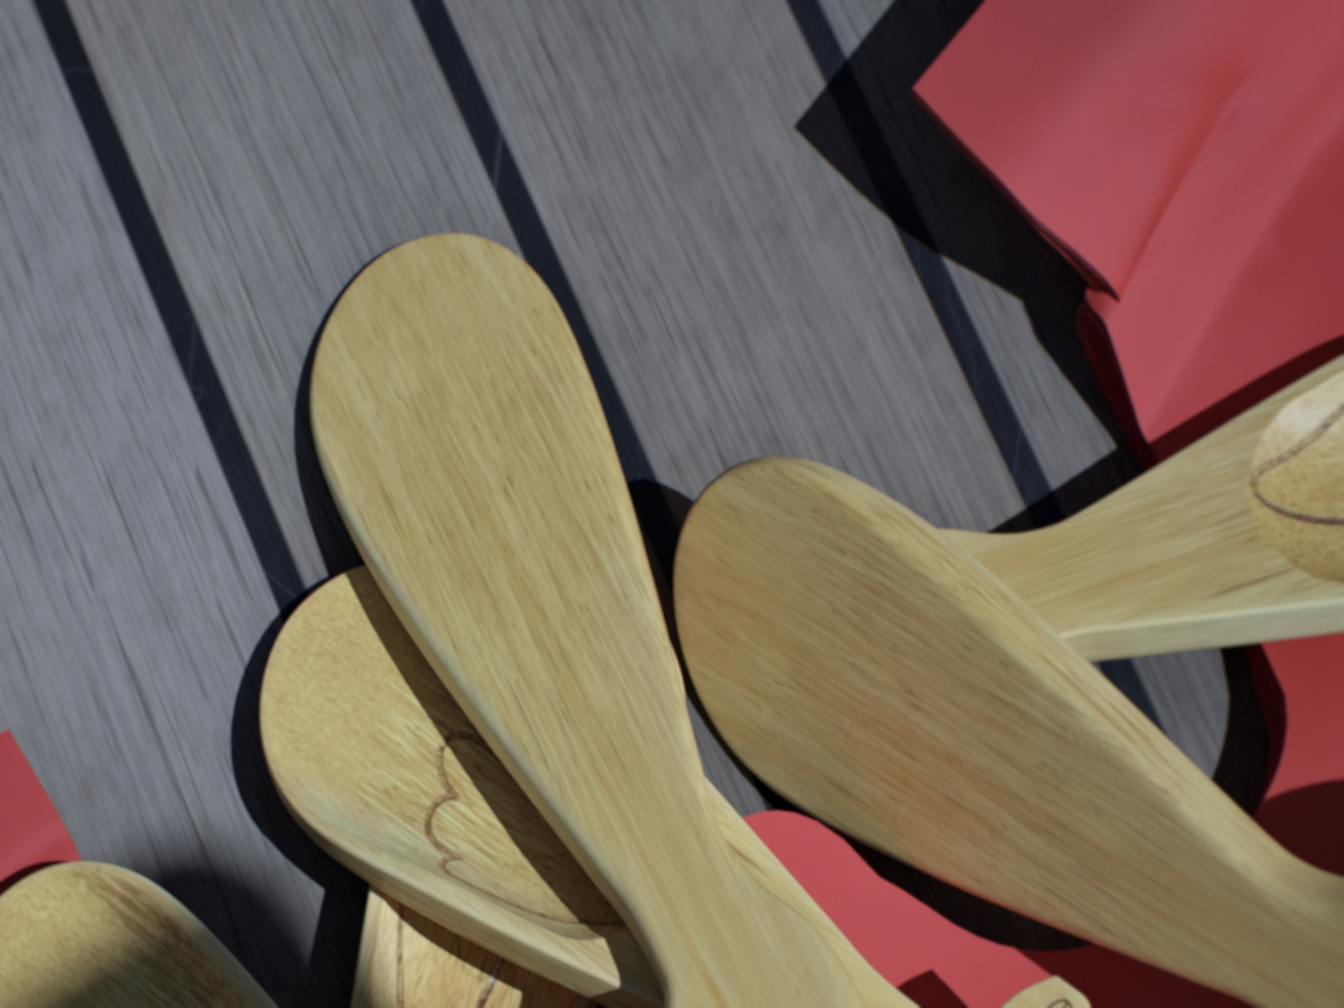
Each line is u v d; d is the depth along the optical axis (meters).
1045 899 0.426
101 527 0.466
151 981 0.423
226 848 0.454
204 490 0.467
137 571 0.464
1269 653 0.455
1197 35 0.461
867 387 0.472
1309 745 0.448
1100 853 0.417
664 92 0.483
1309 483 0.450
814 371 0.473
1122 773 0.411
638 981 0.421
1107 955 0.441
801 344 0.474
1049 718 0.417
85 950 0.427
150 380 0.471
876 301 0.476
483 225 0.478
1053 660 0.417
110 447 0.469
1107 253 0.458
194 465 0.468
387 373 0.464
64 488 0.467
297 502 0.467
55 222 0.477
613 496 0.444
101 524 0.466
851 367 0.473
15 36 0.484
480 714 0.436
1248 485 0.447
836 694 0.440
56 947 0.428
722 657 0.453
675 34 0.486
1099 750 0.413
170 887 0.453
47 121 0.481
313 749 0.448
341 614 0.457
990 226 0.479
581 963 0.423
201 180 0.479
